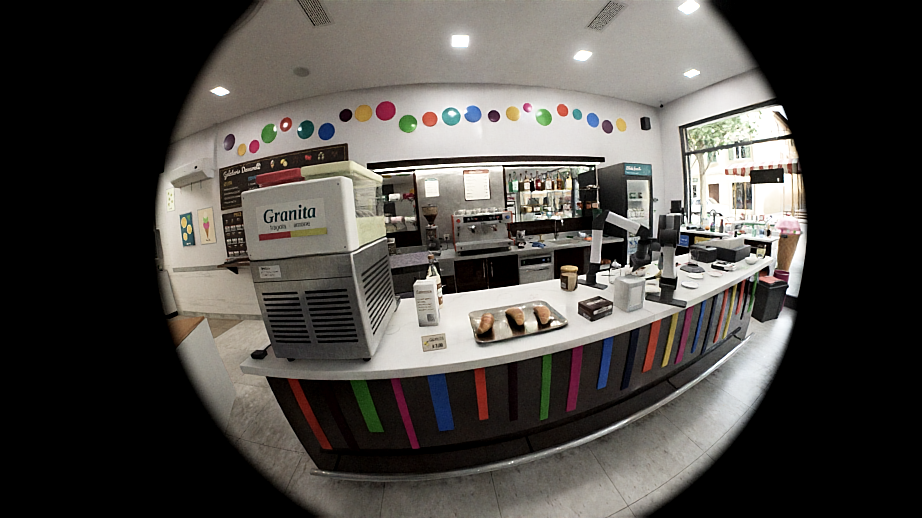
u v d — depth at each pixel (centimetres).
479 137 287.8
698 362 110.4
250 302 253.5
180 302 221.4
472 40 192.3
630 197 289.5
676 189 326.4
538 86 293.0
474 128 285.3
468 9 149.6
